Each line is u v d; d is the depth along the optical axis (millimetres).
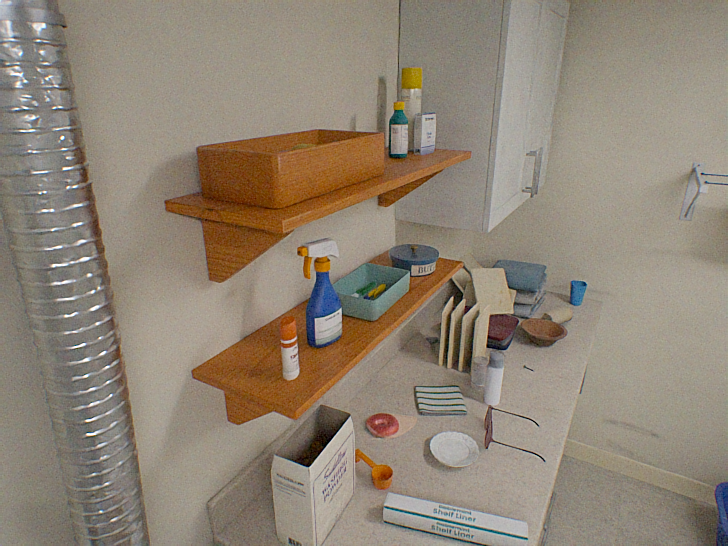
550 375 1635
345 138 1025
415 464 1256
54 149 534
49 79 516
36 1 492
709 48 1738
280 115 1010
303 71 1047
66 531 760
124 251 756
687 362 2116
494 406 1480
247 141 872
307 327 988
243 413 1002
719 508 1911
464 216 1456
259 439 1160
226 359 956
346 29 1155
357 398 1515
